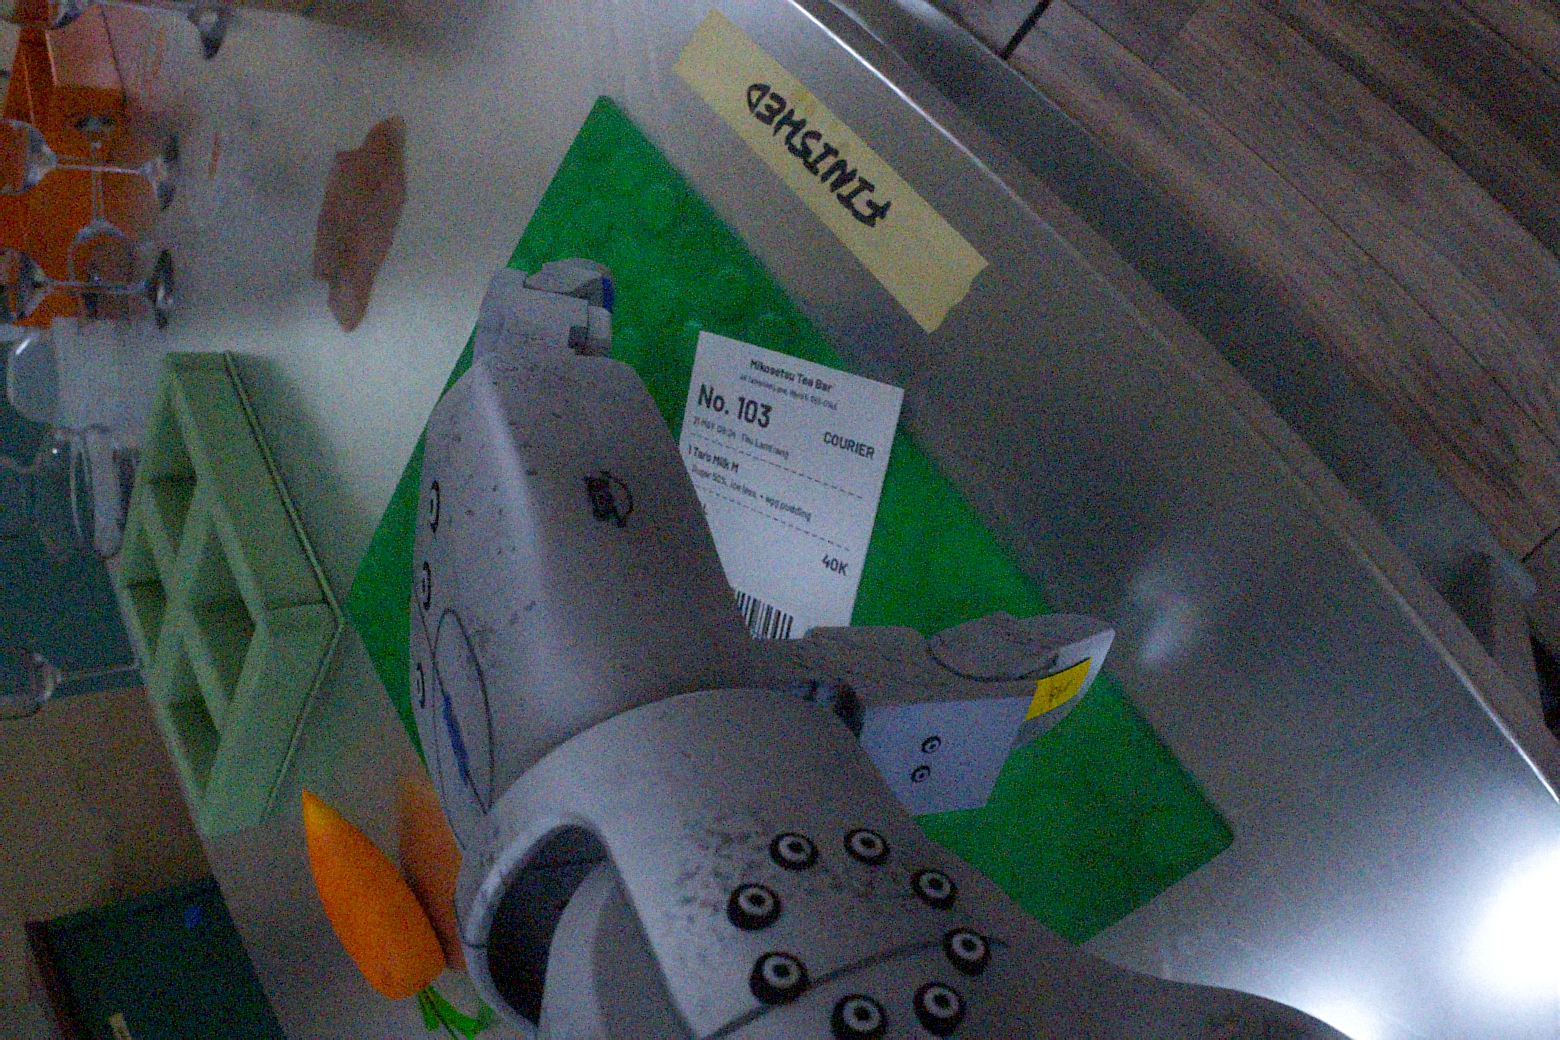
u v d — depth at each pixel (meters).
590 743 0.110
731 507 0.290
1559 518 0.794
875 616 0.263
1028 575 0.239
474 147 0.369
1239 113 0.958
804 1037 0.080
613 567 0.133
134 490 0.558
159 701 0.559
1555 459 0.793
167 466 0.551
